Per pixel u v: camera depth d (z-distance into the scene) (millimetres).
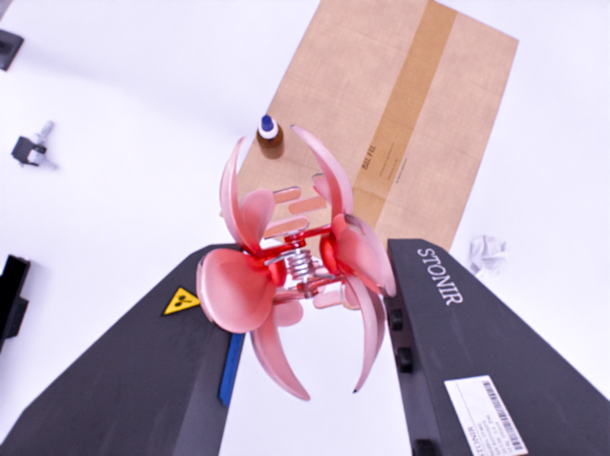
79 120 464
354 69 474
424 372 64
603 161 475
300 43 476
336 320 447
